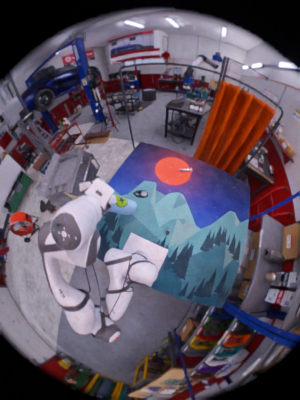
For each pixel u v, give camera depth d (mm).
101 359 647
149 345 963
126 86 3800
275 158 1007
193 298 662
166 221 894
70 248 161
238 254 766
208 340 564
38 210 1906
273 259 521
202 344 589
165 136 2515
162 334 1076
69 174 1003
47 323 828
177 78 3498
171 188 1000
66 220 156
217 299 637
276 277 417
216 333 639
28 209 1924
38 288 1203
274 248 615
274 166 1040
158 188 1002
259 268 575
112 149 2448
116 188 1011
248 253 934
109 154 2385
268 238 657
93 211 227
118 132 2731
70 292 215
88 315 197
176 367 319
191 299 660
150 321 1194
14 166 1295
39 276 1328
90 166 1452
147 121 2919
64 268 1477
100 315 284
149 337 1050
